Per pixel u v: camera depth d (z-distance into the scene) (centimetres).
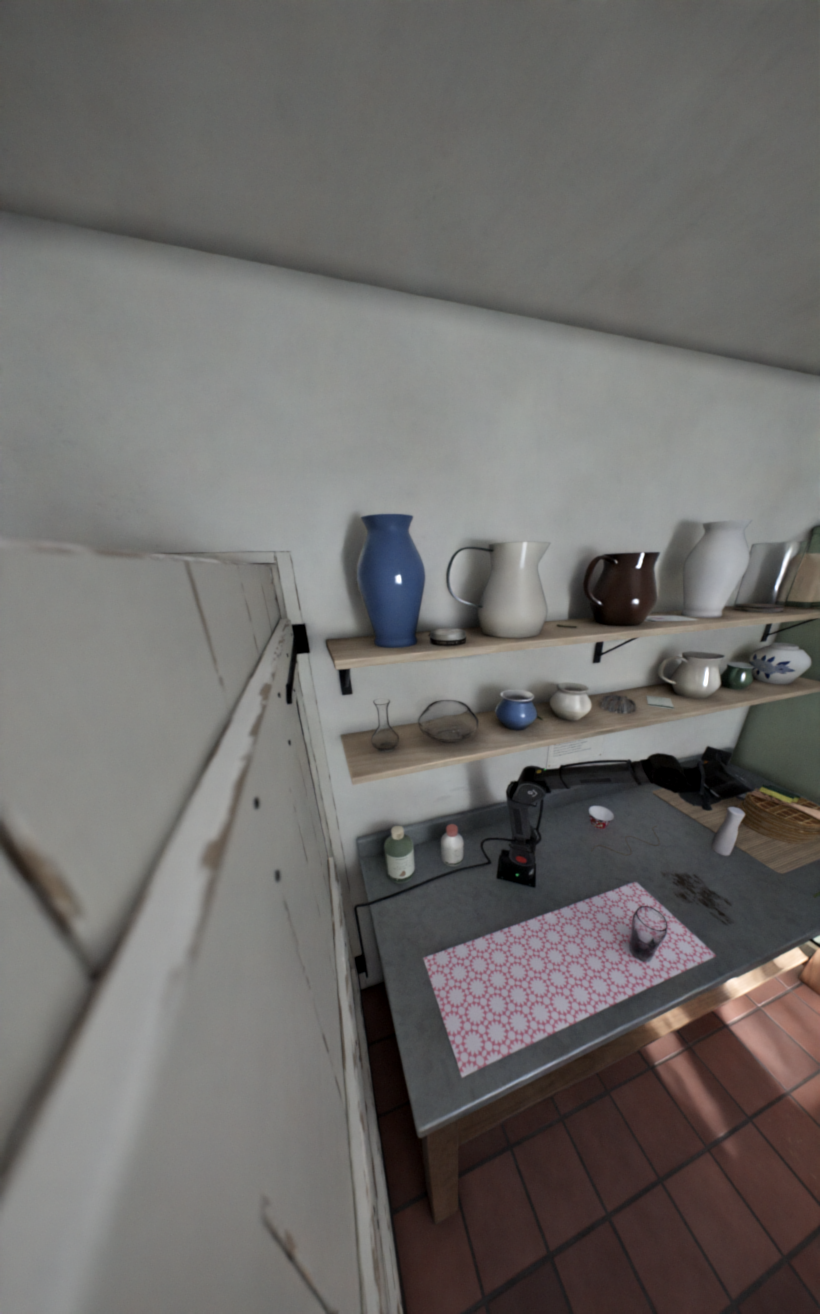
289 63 32.4
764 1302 71.9
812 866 95.0
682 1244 78.3
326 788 91.3
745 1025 114.6
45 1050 7.1
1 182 41.6
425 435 68.7
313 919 48.9
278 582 72.7
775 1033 112.5
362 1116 49.8
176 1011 7.9
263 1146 11.5
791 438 96.2
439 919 83.5
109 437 55.3
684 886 90.2
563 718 91.4
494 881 93.1
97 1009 7.7
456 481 73.6
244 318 55.1
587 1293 73.3
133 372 53.5
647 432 82.6
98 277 49.2
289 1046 25.5
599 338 72.0
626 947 76.1
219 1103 9.1
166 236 48.8
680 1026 106.1
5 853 7.3
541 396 72.6
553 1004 66.6
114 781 10.6
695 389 82.4
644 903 85.8
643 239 51.2
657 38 31.5
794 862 96.0
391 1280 64.0
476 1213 82.7
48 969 7.4
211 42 31.0
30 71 32.5
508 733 84.9
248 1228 9.5
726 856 98.9
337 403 62.6
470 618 86.2
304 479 65.2
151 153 39.1
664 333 72.6
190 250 50.8
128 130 37.0
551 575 88.8
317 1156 28.6
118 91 34.0
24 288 47.6
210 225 47.4
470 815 108.6
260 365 57.6
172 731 15.0
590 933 79.2
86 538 58.9
